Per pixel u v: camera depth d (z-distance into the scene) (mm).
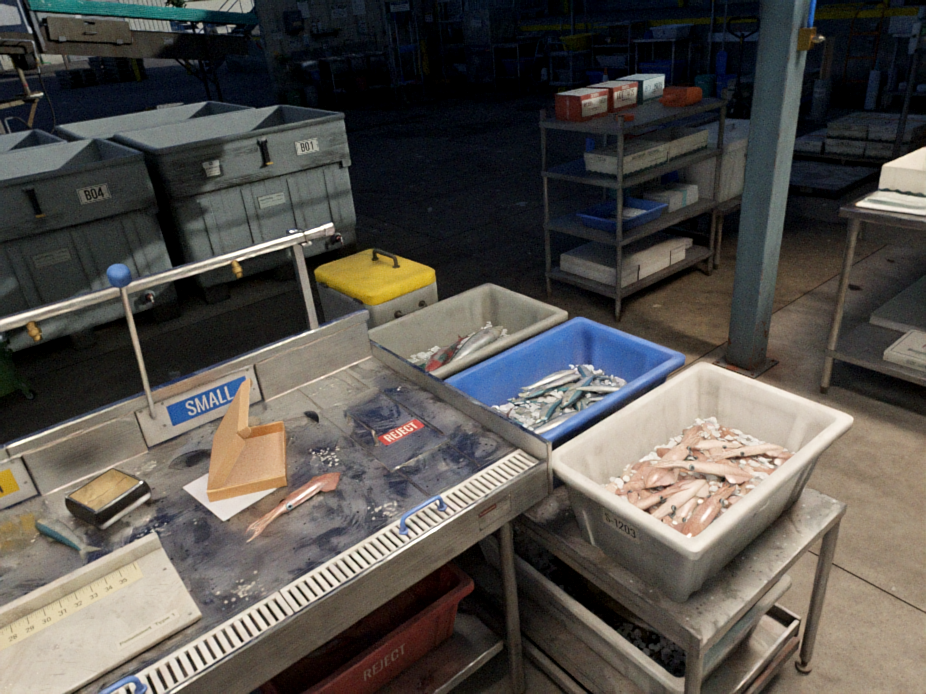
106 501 1469
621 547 1507
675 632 1388
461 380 1908
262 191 4750
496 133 9606
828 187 5659
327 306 2638
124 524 1407
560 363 2131
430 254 5352
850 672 1924
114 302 4355
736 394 1777
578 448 1582
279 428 1653
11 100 9539
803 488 1667
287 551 1301
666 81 10795
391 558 1248
